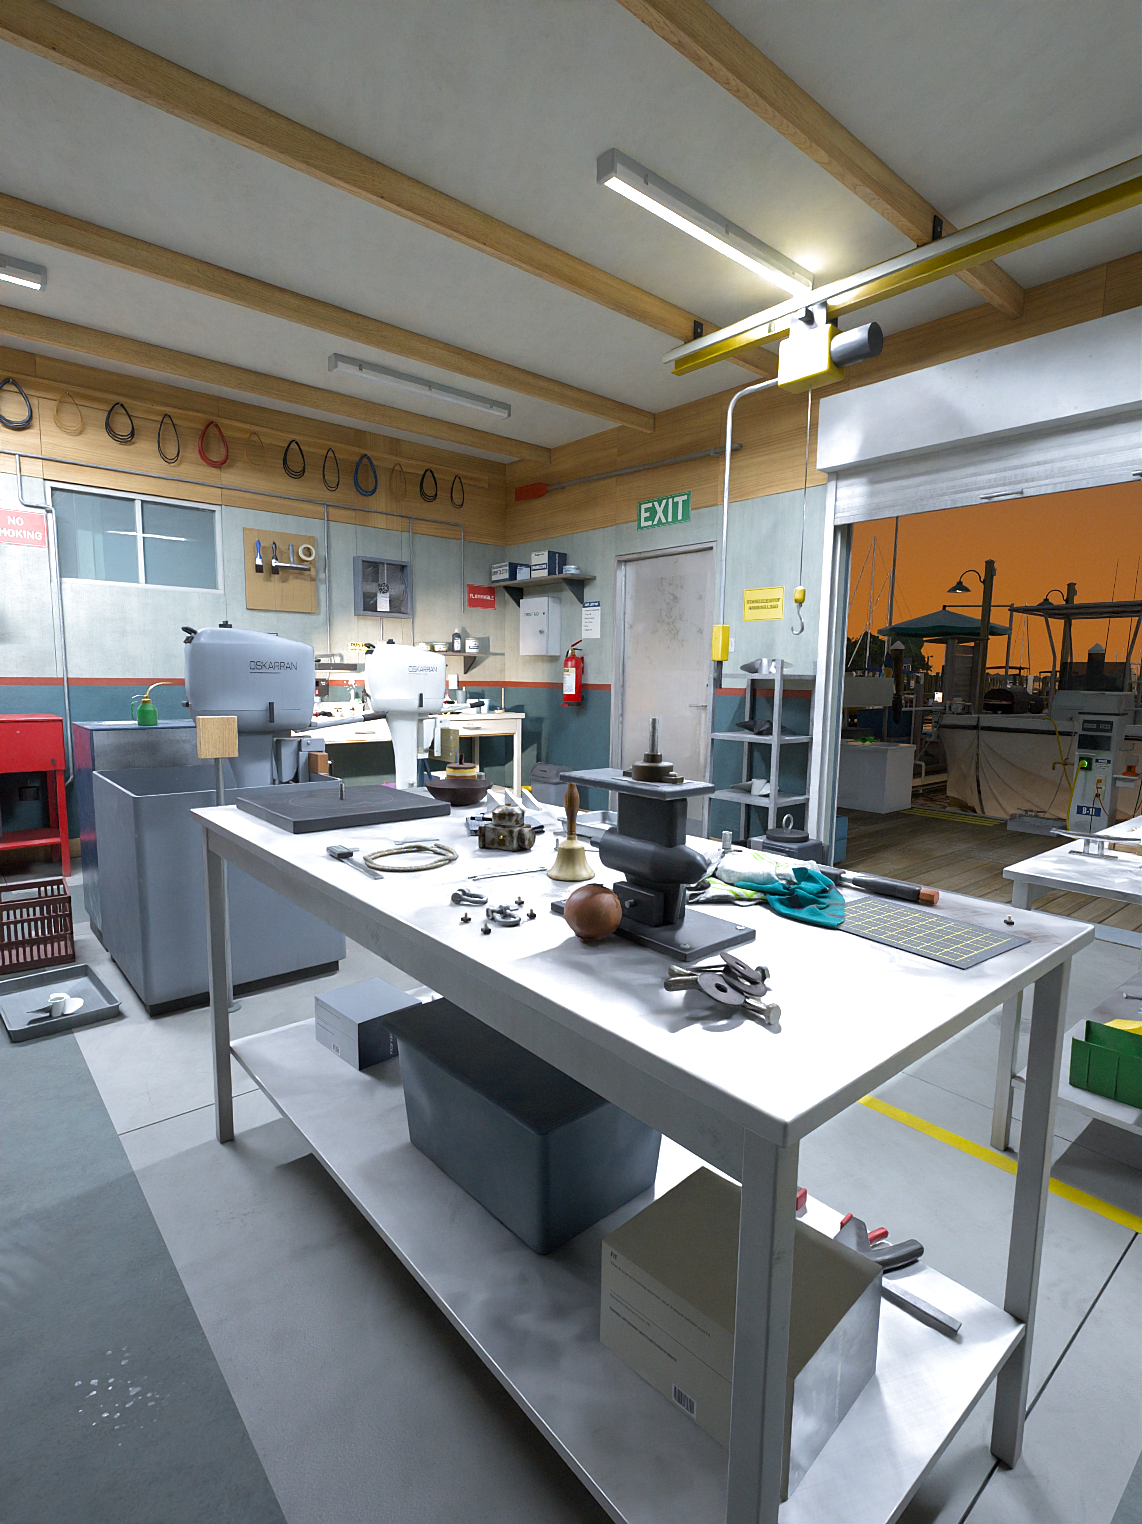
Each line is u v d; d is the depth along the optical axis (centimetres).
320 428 555.9
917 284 303.7
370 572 595.2
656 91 237.2
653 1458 93.6
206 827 184.4
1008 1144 198.5
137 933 260.8
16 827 462.8
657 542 536.2
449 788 192.4
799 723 460.1
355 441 573.8
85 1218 167.5
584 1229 131.2
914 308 373.2
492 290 362.4
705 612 518.5
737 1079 65.4
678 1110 71.3
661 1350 101.3
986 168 270.4
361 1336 139.0
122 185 287.9
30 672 459.3
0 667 449.6
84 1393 127.2
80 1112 207.3
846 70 227.8
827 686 443.6
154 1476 114.4
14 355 438.7
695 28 203.8
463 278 351.8
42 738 421.9
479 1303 116.2
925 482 386.8
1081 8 205.5
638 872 103.0
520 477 648.4
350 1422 123.1
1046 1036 109.5
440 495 624.7
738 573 486.1
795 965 91.5
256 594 537.2
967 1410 101.0
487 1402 126.8
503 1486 113.8
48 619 462.3
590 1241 129.3
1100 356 316.8
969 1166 190.5
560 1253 126.5
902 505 396.5
